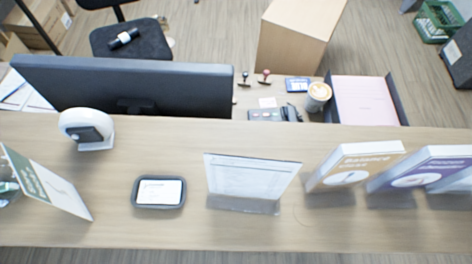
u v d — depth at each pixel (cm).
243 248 53.0
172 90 70.5
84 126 55.1
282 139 65.7
